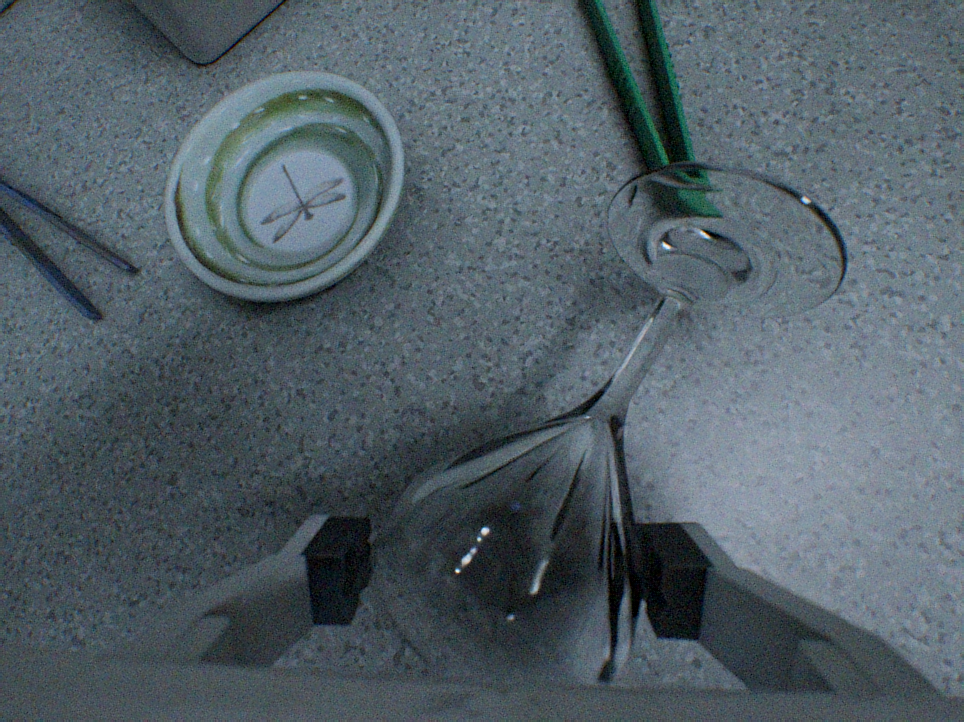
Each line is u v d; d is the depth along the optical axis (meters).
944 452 0.121
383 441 0.141
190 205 0.147
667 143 0.150
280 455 0.145
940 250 0.132
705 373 0.133
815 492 0.123
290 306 0.155
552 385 0.138
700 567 0.073
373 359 0.147
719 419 0.130
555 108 0.158
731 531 0.124
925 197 0.135
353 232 0.147
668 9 0.160
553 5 0.167
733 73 0.152
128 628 0.139
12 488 0.155
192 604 0.065
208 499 0.145
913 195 0.136
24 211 0.180
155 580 0.141
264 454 0.145
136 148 0.178
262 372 0.151
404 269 0.152
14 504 0.153
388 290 0.152
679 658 0.119
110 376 0.159
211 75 0.181
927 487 0.120
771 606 0.062
